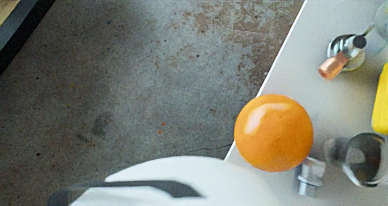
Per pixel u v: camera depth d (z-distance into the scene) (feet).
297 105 0.707
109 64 3.859
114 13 3.982
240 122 0.703
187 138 3.747
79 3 3.980
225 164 0.271
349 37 0.856
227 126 3.800
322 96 0.916
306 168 0.811
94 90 3.791
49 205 0.234
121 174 0.238
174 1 4.056
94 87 3.798
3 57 3.231
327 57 0.929
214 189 0.208
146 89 3.828
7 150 3.617
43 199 3.542
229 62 3.947
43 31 3.889
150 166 0.244
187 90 3.853
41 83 3.773
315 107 0.909
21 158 3.609
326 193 0.866
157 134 3.737
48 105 3.730
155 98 3.814
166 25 3.991
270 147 0.638
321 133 0.896
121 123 3.737
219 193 0.204
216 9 4.067
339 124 0.904
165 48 3.935
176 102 3.819
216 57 3.950
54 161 3.620
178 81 3.867
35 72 3.793
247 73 3.934
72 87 3.784
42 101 3.735
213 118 3.808
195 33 3.992
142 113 3.772
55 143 3.656
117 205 0.183
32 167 3.597
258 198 0.222
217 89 3.876
